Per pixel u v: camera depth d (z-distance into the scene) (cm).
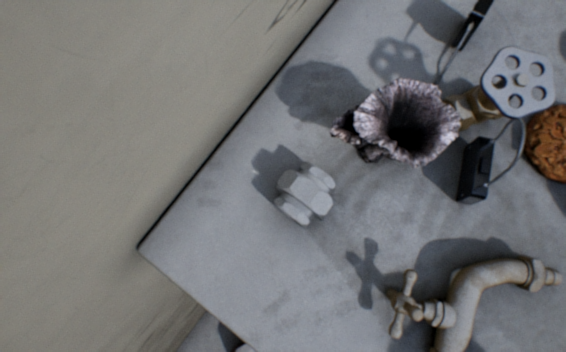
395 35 40.4
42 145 20.1
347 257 35.0
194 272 35.6
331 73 39.8
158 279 48.8
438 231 35.0
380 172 36.8
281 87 39.8
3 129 17.6
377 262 34.7
